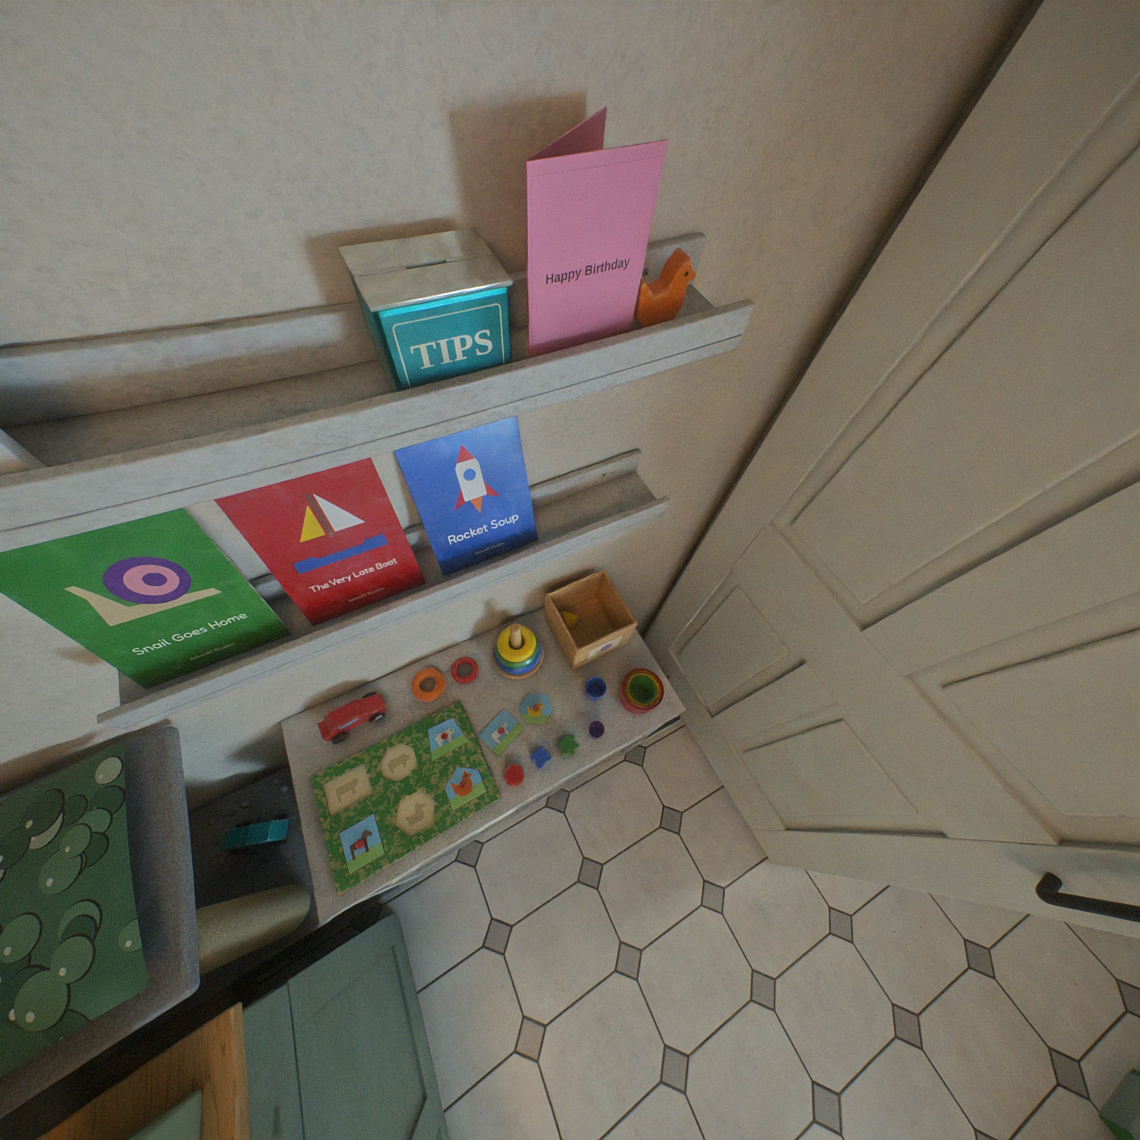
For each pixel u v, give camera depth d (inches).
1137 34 15.84
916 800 34.52
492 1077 48.59
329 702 37.42
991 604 24.36
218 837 40.13
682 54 14.10
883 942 56.79
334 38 10.85
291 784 42.31
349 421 13.41
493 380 14.59
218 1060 23.45
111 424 13.73
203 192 11.70
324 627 23.42
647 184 13.11
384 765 35.34
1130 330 17.60
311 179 12.30
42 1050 21.30
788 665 41.23
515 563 25.06
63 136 10.40
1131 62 16.02
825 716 39.54
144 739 28.03
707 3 13.56
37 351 12.41
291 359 14.86
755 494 36.02
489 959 52.63
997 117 18.50
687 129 15.68
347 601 23.39
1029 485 21.36
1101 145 17.13
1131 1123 52.51
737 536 39.88
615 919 55.23
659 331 16.38
